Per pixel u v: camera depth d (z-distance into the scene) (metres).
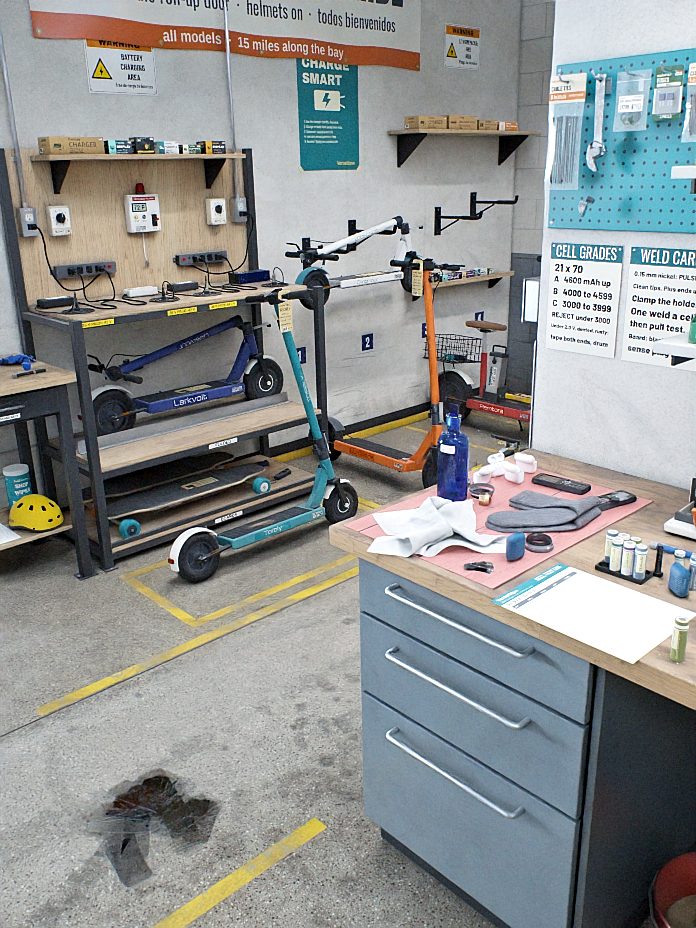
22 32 3.437
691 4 1.700
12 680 2.842
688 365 1.889
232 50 4.099
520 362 6.178
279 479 4.380
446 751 1.748
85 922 1.911
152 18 3.791
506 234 5.916
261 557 3.709
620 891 1.702
